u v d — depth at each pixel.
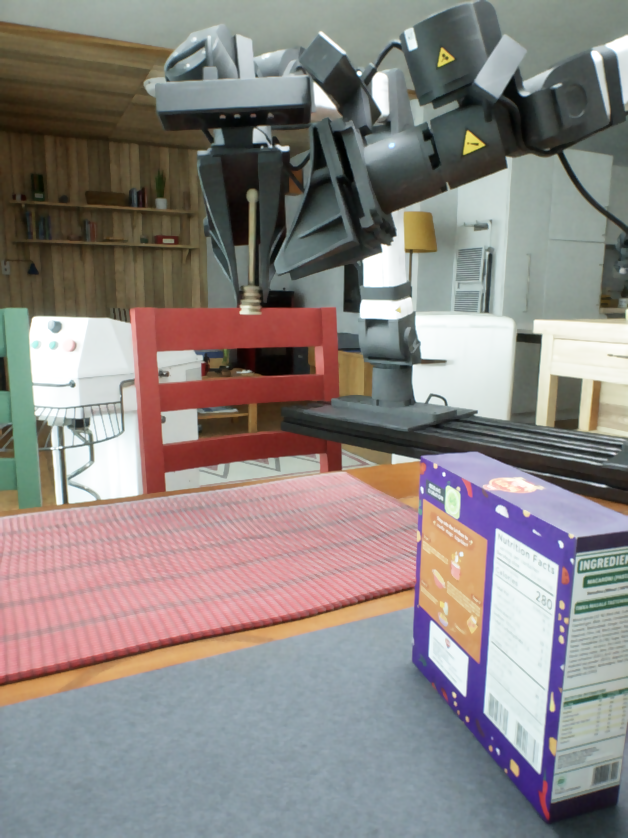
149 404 1.113
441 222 4.904
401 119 0.817
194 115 0.505
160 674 0.369
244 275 6.931
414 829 0.262
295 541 0.576
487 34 0.473
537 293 4.690
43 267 6.070
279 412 5.357
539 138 0.486
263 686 0.359
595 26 3.441
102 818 0.266
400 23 3.440
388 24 3.455
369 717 0.333
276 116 0.513
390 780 0.289
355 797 0.279
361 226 0.502
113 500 0.692
